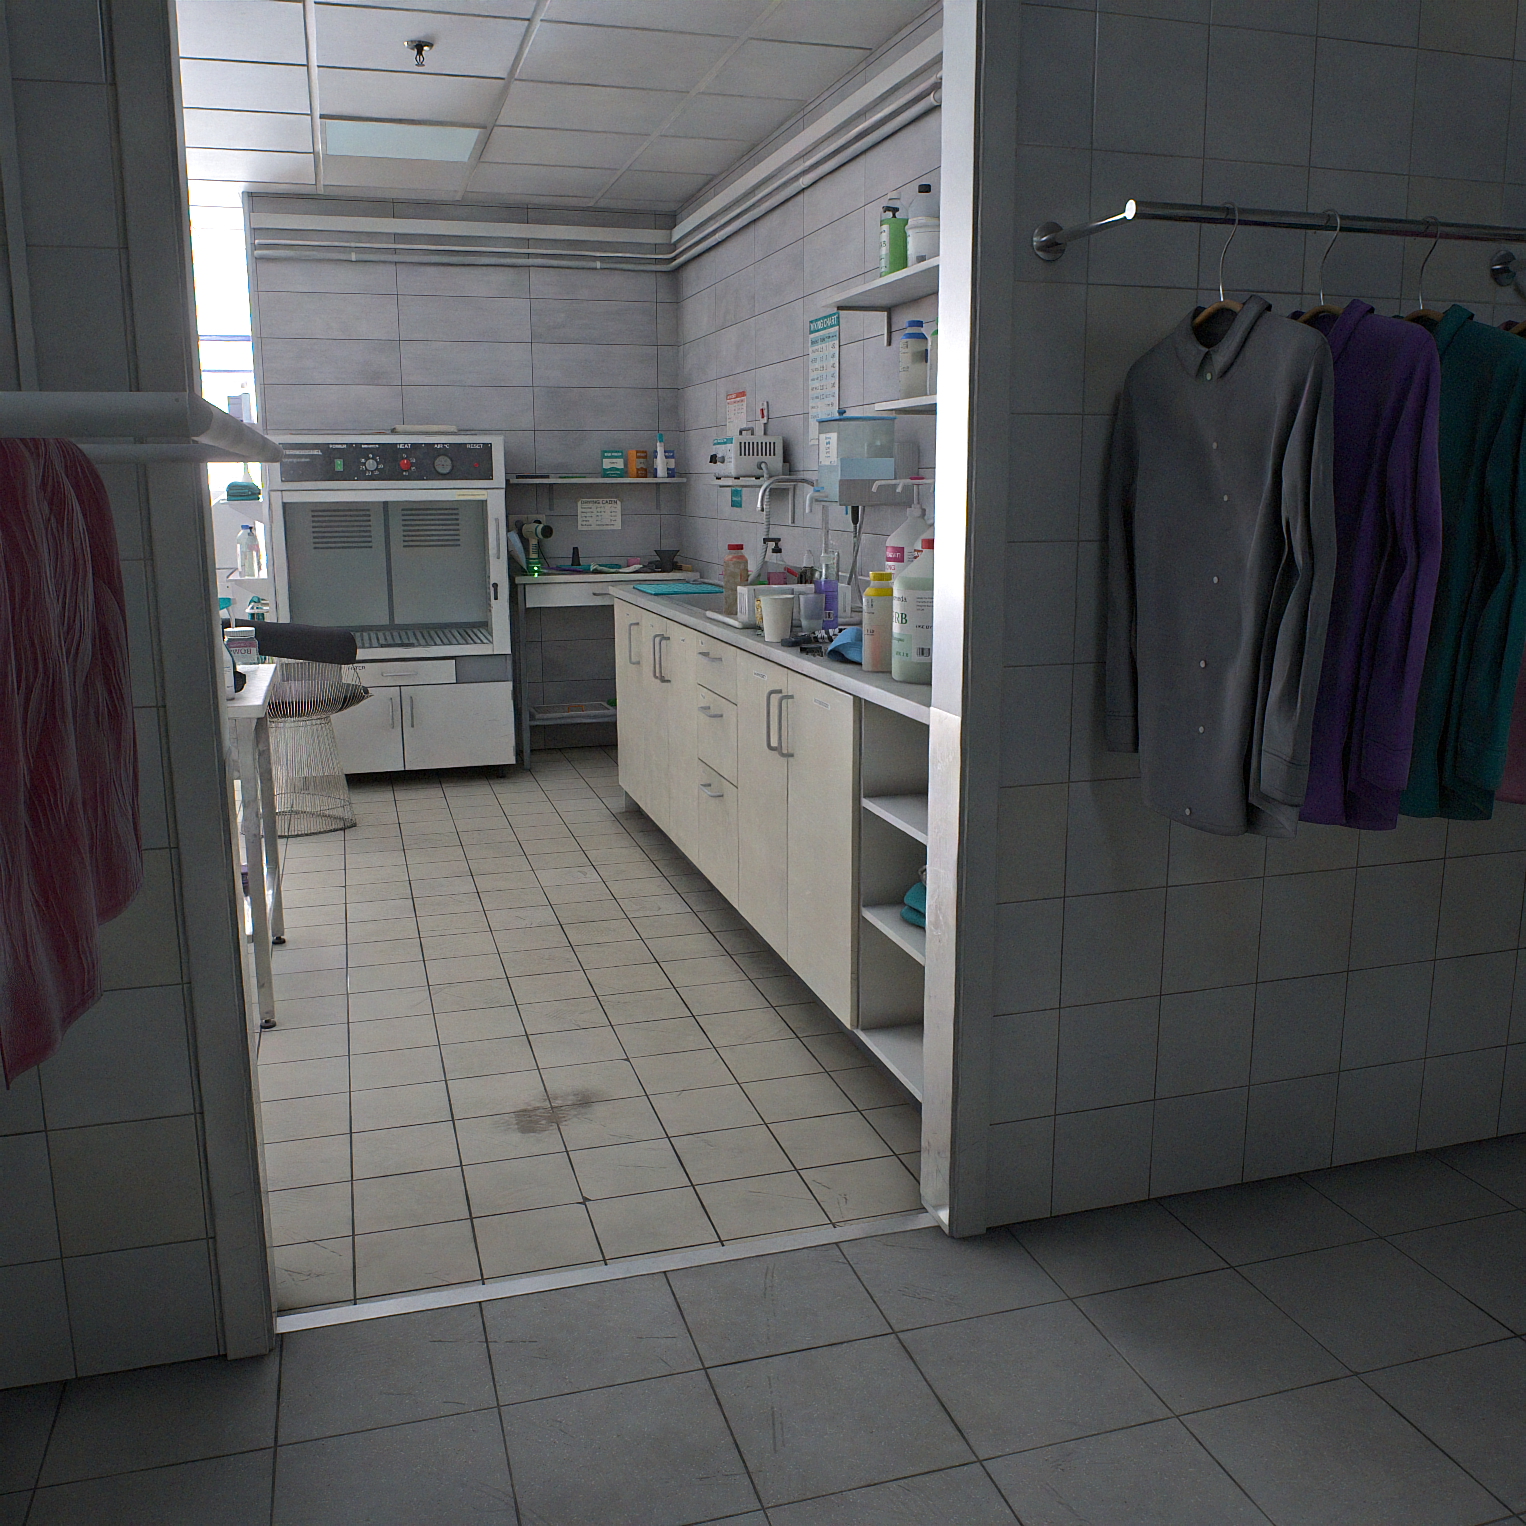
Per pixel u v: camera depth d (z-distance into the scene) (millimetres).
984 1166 2405
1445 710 2031
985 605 2209
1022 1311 2202
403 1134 2813
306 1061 3169
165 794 1918
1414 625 1844
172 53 1768
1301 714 1820
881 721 2916
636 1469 1850
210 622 1893
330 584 6386
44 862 680
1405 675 1860
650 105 4676
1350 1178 2612
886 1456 1873
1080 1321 2174
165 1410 1966
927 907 2423
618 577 6323
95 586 842
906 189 3952
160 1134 2001
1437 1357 2071
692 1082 3054
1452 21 2270
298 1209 2520
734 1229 2451
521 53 4113
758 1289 2268
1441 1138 2718
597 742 6919
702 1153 2731
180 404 419
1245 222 1923
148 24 1729
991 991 2344
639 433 6696
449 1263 2345
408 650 5907
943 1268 2325
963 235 2129
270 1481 1825
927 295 3837
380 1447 1892
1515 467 1878
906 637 2753
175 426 420
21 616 670
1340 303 2307
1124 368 2215
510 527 6562
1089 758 2328
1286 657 1841
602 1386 2023
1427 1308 2195
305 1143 2774
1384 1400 1975
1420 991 2632
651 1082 3055
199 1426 1933
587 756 6672
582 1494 1804
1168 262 2203
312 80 4364
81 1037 1945
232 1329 2073
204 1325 2072
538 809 5601
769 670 3461
